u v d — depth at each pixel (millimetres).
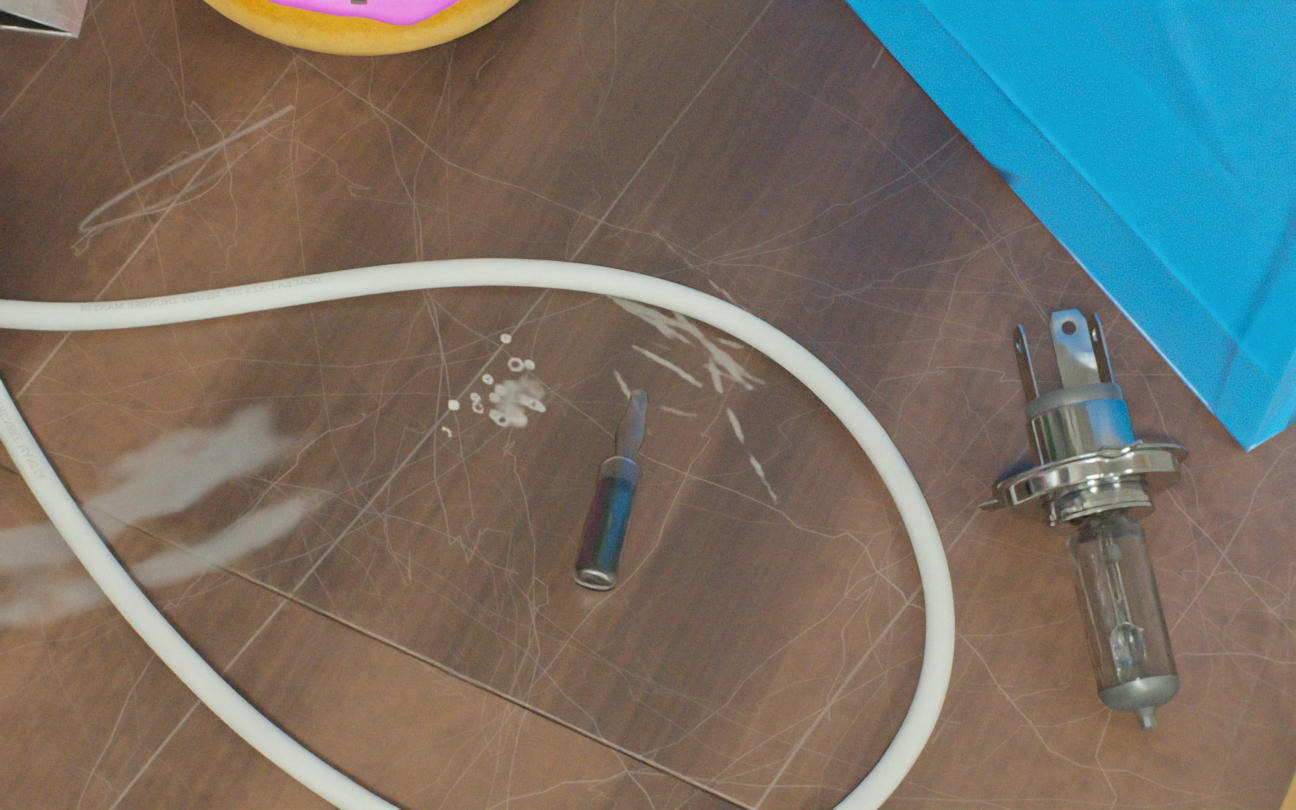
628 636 677
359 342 710
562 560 685
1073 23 685
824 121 751
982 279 731
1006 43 712
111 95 740
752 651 677
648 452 701
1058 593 690
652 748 664
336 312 714
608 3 764
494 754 661
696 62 757
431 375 707
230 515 685
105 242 719
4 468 688
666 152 743
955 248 735
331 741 659
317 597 676
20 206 722
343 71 748
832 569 689
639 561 686
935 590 681
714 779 661
